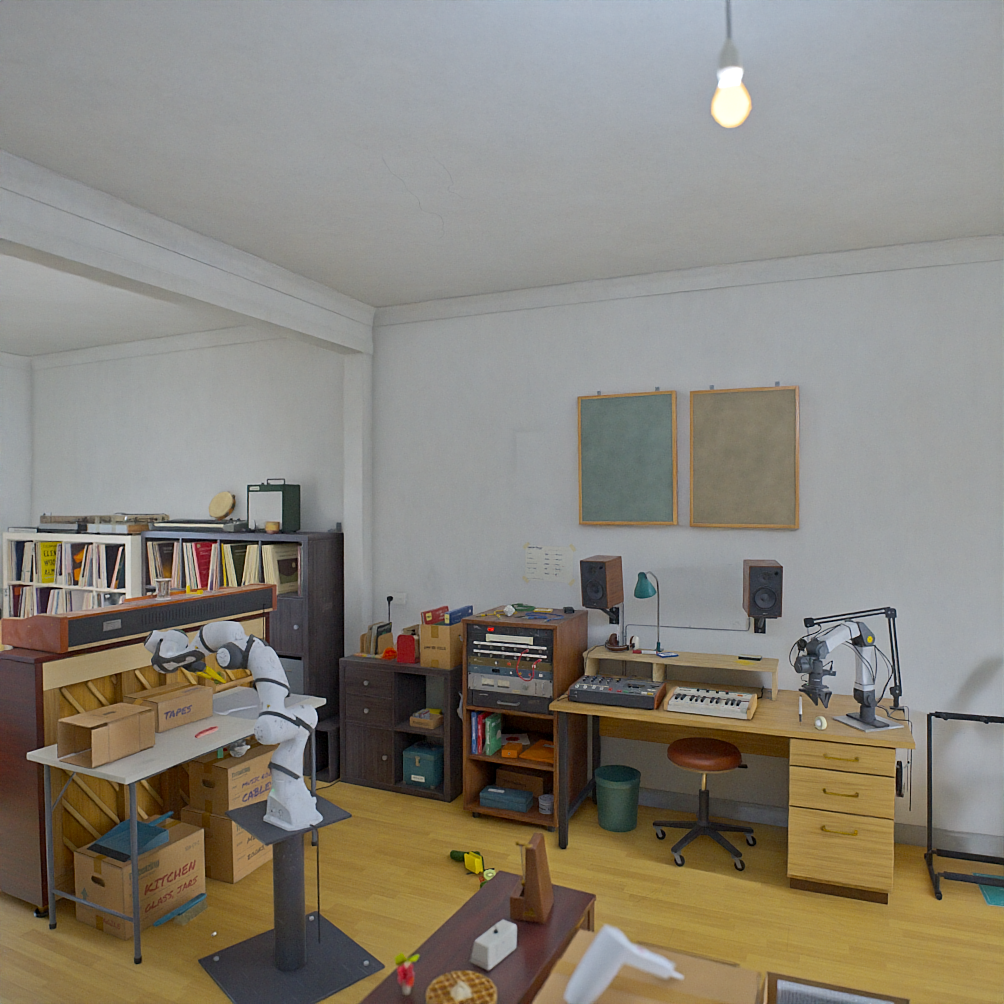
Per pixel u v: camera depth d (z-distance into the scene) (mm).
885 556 3609
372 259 3768
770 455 3770
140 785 3403
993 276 3417
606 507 4124
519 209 3120
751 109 2289
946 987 2462
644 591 3790
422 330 4680
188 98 2208
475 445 4526
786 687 3795
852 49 1959
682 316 4018
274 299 3958
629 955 1406
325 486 4983
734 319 3907
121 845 2942
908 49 1950
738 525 3833
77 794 3100
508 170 2743
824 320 3725
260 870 3344
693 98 2230
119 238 3055
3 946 2694
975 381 3450
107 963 2619
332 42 1944
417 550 4690
